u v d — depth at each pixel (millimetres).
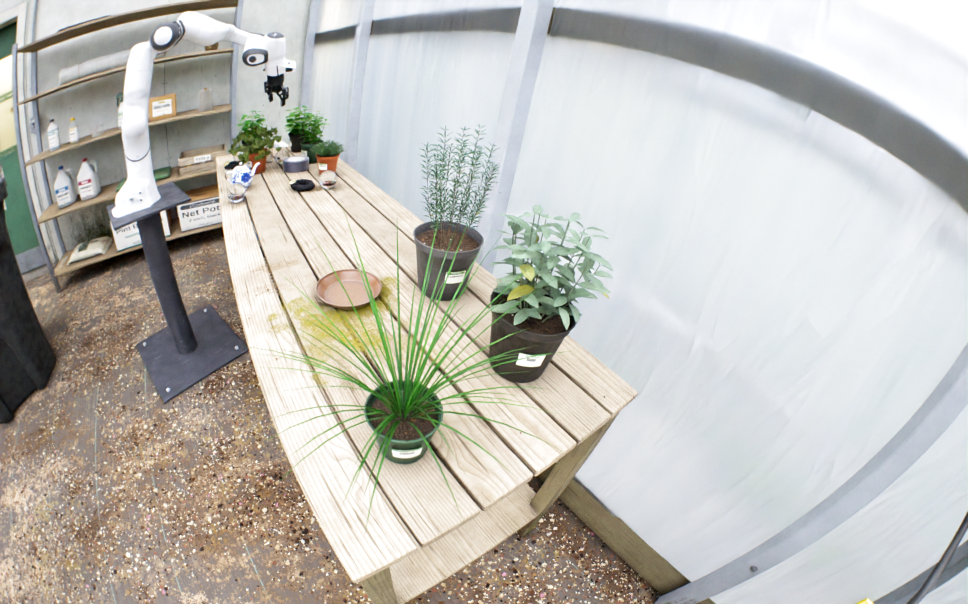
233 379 1390
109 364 1181
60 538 487
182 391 1240
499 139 961
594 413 647
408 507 445
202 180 2219
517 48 812
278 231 969
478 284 927
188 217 1996
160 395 1173
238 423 1229
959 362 261
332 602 810
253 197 1142
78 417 897
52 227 1365
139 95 741
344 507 422
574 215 536
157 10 1062
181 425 1121
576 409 648
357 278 835
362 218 1122
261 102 2206
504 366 659
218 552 803
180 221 1965
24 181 865
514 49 820
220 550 812
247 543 871
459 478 501
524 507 1018
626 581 1013
